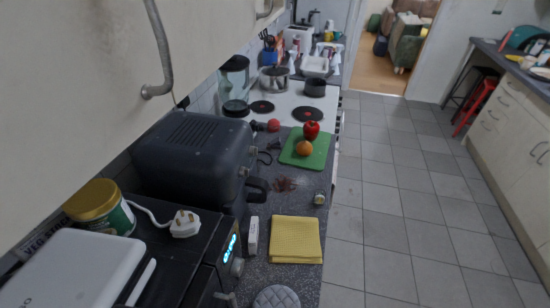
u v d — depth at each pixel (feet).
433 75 10.945
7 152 0.594
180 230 1.556
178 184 2.124
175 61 1.157
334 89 5.451
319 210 2.894
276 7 2.944
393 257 5.680
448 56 10.352
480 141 8.096
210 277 1.444
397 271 5.437
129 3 0.853
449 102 11.417
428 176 7.819
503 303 5.059
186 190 2.160
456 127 10.156
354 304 4.882
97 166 0.846
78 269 1.139
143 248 1.273
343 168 7.872
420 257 5.719
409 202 6.959
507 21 9.216
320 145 3.779
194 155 2.040
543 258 5.297
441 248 5.926
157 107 1.092
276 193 3.052
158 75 1.061
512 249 6.016
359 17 10.084
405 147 8.912
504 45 8.963
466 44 9.948
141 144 2.110
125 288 1.190
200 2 1.269
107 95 0.834
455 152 8.858
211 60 1.491
